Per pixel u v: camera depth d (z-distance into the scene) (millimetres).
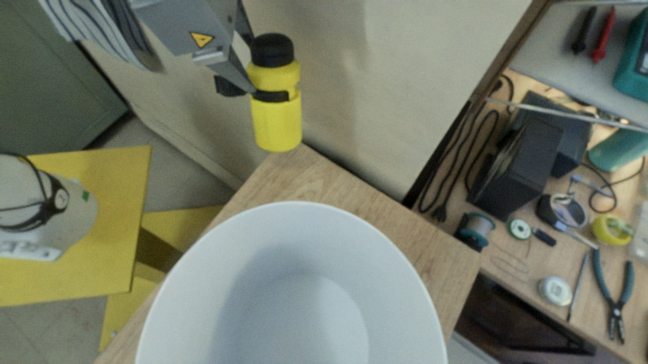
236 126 957
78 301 1377
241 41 595
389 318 417
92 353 1288
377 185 691
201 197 1593
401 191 647
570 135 753
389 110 487
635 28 444
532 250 720
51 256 737
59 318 1347
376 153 599
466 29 325
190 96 1009
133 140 1748
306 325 534
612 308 657
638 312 661
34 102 1327
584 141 752
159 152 1712
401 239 606
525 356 1276
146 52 955
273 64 406
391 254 341
